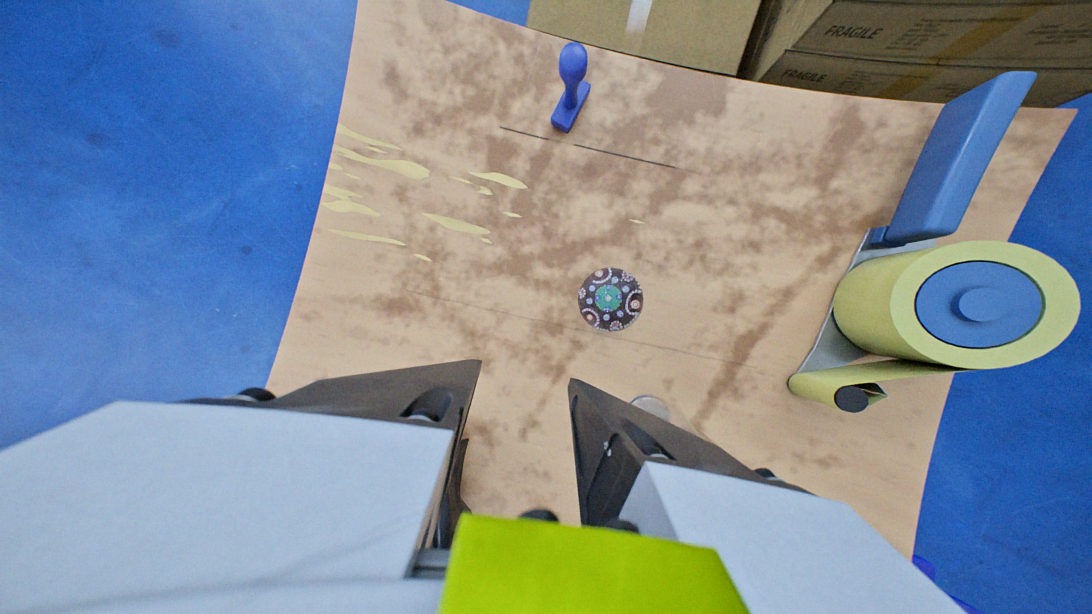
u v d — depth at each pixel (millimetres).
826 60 697
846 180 340
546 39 346
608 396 106
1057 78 697
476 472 347
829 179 340
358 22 350
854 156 340
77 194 1124
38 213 1125
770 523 53
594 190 345
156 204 1121
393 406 60
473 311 347
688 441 79
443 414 66
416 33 349
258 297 1115
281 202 1114
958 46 662
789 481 340
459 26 348
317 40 1112
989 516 1070
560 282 345
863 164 339
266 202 1115
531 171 346
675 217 343
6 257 1126
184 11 1119
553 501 345
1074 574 1067
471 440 347
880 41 660
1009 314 284
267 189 1115
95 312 1123
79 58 1123
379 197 349
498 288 346
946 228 293
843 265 339
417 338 348
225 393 1116
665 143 343
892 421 338
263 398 55
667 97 343
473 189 347
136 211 1121
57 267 1125
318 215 350
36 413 1124
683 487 54
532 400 346
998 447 1069
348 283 350
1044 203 1069
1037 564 1068
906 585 52
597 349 344
